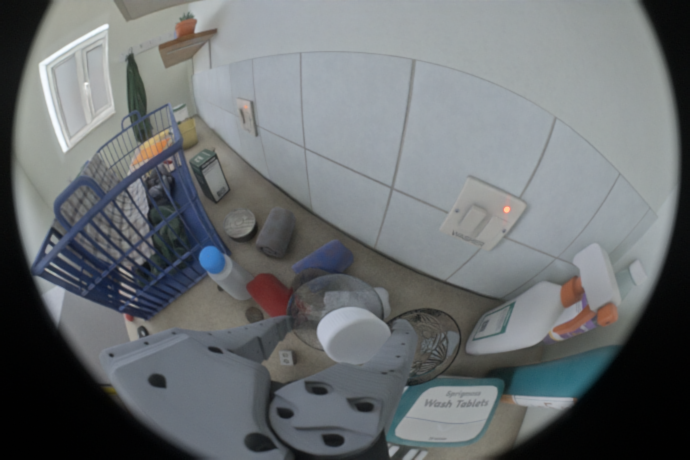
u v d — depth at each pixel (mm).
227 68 376
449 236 198
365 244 335
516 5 52
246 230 295
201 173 312
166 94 894
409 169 198
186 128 646
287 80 254
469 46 110
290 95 264
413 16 125
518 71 88
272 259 276
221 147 593
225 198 386
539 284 74
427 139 170
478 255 176
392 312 201
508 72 96
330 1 161
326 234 335
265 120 342
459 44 115
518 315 67
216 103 541
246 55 312
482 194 143
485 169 141
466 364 76
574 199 62
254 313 176
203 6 399
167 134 715
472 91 122
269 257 278
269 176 446
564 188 74
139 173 88
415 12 122
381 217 259
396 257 282
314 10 179
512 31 72
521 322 53
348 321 50
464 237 173
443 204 187
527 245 119
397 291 234
